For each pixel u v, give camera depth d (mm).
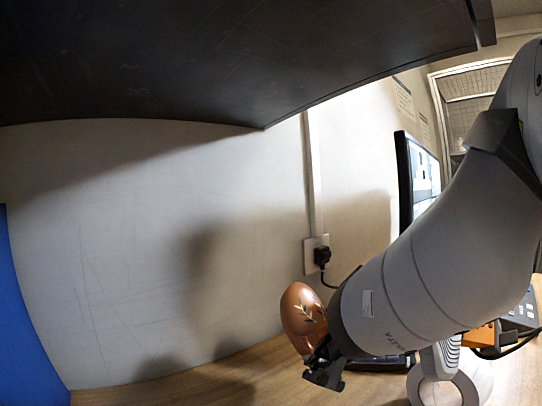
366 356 122
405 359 249
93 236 221
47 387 90
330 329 146
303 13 110
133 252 256
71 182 201
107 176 234
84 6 55
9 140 127
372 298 103
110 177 237
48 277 170
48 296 165
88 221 217
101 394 167
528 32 643
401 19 103
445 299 62
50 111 149
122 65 132
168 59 144
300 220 449
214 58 157
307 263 450
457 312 58
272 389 249
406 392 196
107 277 229
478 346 95
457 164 1745
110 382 198
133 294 250
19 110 110
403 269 85
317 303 257
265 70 188
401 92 896
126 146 250
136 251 259
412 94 1031
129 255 252
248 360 321
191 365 293
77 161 205
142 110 233
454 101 1641
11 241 133
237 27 121
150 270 270
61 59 87
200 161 321
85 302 202
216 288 334
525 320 189
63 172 192
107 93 167
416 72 1199
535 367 97
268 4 100
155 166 278
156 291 273
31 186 159
